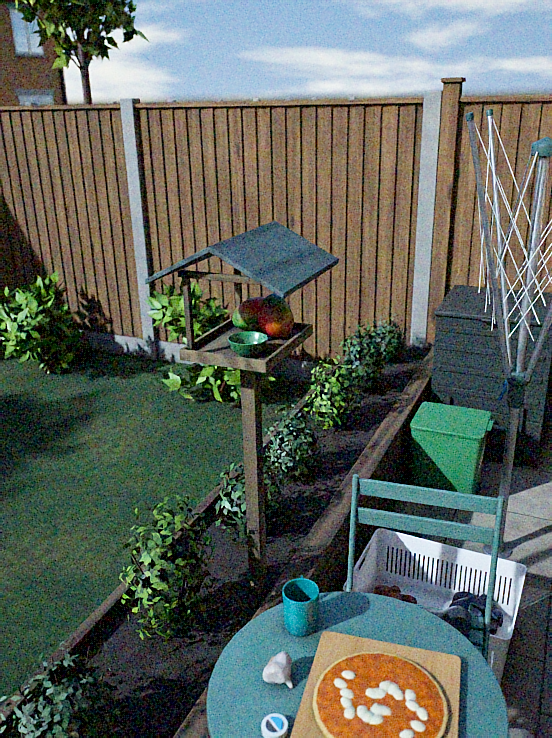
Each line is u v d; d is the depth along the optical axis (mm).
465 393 3553
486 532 1857
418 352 4179
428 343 4191
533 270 2439
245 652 1468
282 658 1383
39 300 4978
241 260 1587
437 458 3168
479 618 1911
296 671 1417
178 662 1904
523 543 2952
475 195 3812
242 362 1687
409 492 1900
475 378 3509
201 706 1710
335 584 2454
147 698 1791
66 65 6977
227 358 1701
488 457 3619
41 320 4472
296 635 1508
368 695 1323
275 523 2520
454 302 3595
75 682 1701
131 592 2146
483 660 1435
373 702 1308
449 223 3889
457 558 2556
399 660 1405
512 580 2483
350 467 2892
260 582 2112
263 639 1503
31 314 4505
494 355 3421
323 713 1287
